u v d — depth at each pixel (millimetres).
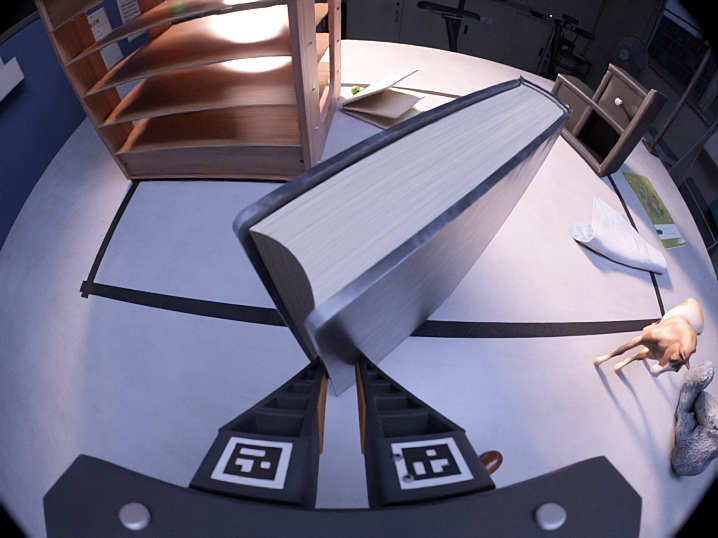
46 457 178
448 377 270
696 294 308
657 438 200
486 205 85
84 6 128
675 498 133
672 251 357
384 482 52
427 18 1758
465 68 606
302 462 58
